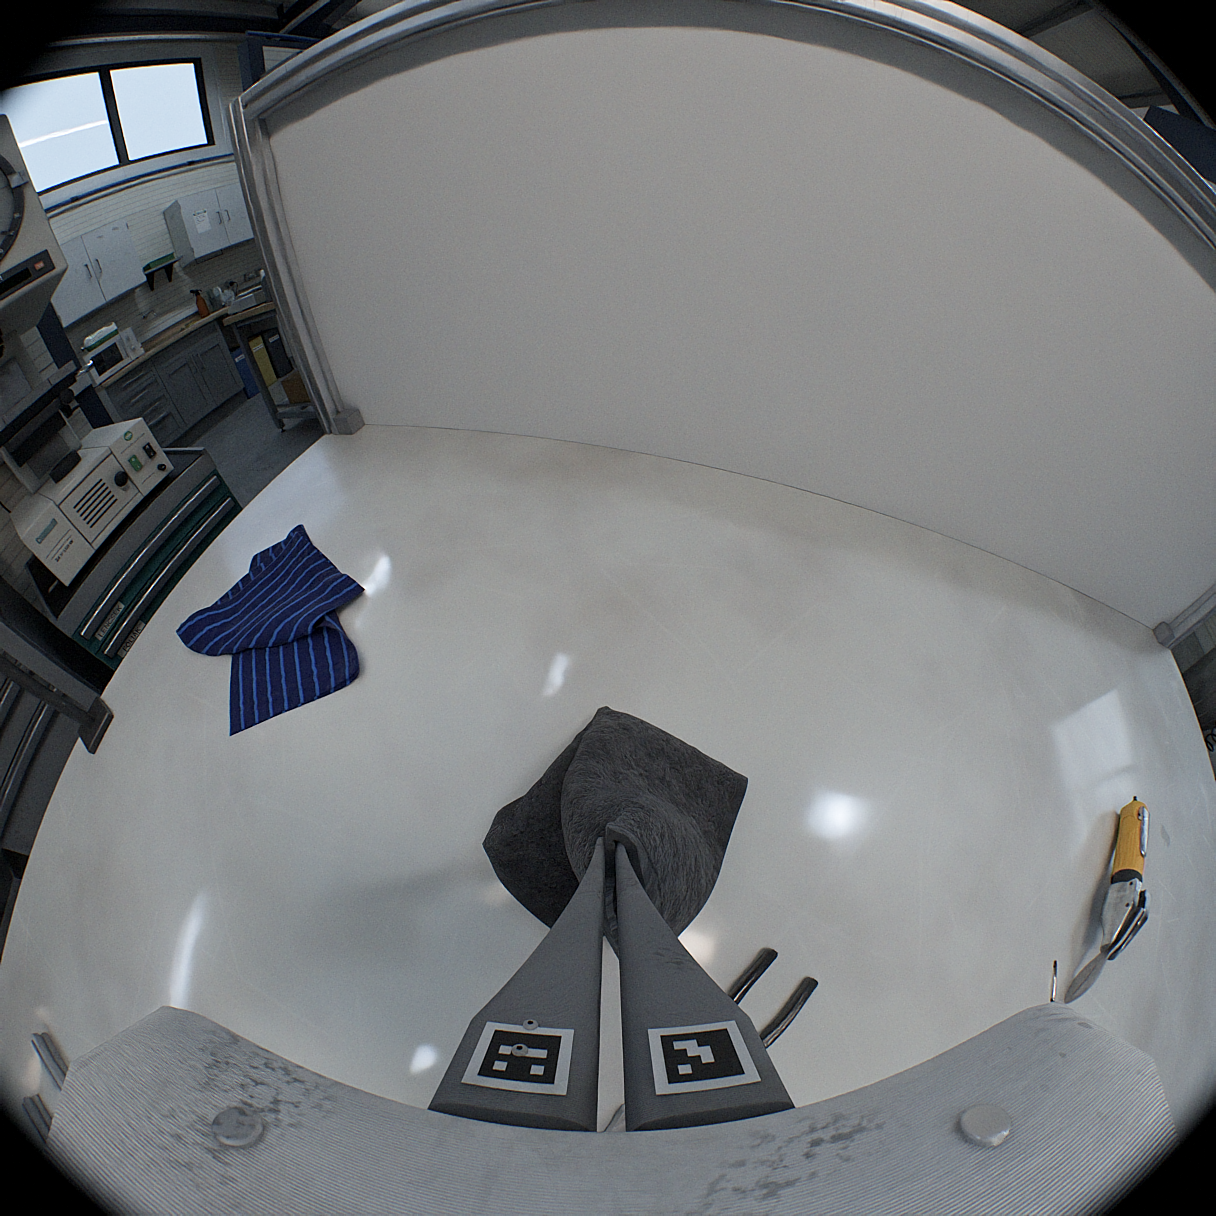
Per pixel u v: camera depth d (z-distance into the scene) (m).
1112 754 0.254
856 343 0.340
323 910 0.204
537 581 0.399
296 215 0.309
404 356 0.494
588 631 0.365
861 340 0.335
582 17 0.126
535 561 0.415
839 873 0.235
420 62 0.160
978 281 0.227
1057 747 0.274
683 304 0.369
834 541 0.453
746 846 0.254
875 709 0.319
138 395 1.525
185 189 1.149
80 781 0.199
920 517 0.475
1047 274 0.177
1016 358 0.263
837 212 0.240
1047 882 0.191
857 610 0.388
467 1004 0.179
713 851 0.232
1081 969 0.121
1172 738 0.240
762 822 0.264
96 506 0.416
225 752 0.265
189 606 0.363
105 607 0.454
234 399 2.447
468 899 0.226
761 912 0.223
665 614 0.379
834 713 0.318
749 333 0.374
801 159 0.210
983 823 0.242
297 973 0.169
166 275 1.488
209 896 0.185
